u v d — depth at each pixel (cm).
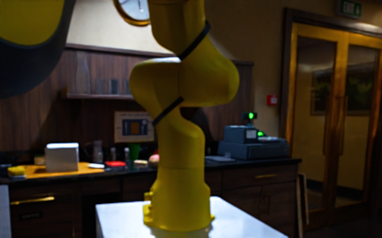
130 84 72.9
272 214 225.2
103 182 166.5
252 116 255.8
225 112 261.5
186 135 69.8
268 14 274.3
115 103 219.0
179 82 68.4
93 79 210.3
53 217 157.2
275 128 294.1
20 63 15.4
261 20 271.7
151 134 233.0
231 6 256.4
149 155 226.6
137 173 172.2
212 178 197.8
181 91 69.0
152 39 229.6
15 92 16.8
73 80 204.7
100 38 213.1
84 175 159.5
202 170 73.7
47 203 155.1
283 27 283.6
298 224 241.4
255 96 278.8
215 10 250.2
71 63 202.9
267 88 283.9
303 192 240.3
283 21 282.8
